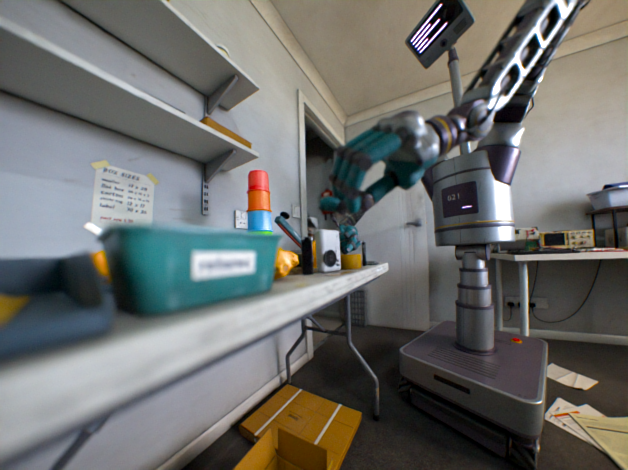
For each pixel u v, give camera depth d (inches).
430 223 71.73
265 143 43.06
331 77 63.92
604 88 46.96
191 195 28.43
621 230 40.65
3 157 13.71
